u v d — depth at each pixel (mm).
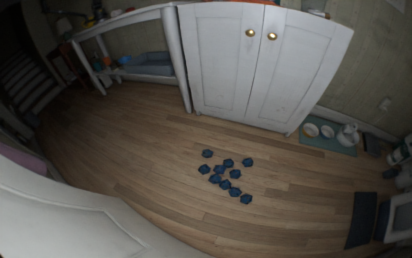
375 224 268
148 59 974
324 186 585
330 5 274
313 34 295
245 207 576
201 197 625
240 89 636
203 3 324
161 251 285
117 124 968
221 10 336
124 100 1162
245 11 316
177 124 940
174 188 659
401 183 318
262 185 645
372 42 288
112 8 611
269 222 507
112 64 937
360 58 421
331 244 321
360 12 193
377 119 629
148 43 906
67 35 772
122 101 1155
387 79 374
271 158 745
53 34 892
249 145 810
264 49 424
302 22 273
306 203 542
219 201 607
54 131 961
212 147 814
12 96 865
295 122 674
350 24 299
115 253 163
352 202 464
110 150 816
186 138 863
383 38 210
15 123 647
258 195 612
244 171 706
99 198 413
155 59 956
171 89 1215
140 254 213
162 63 906
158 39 853
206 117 971
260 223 510
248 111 745
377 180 493
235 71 567
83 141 869
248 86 604
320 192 566
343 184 562
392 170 434
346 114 786
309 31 293
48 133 947
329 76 389
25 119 834
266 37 379
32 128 1022
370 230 253
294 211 525
